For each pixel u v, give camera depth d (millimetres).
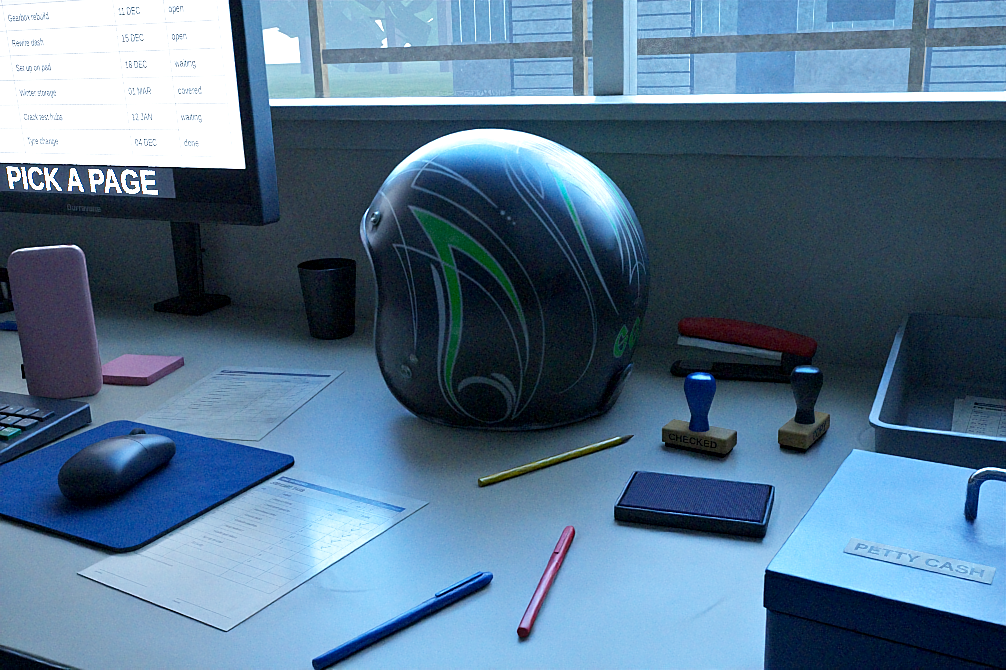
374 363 1167
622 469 857
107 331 1342
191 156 1164
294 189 1368
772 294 1126
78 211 1266
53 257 1041
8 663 629
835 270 1090
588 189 912
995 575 506
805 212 1088
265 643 624
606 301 900
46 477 870
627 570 694
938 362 1028
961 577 505
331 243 1364
